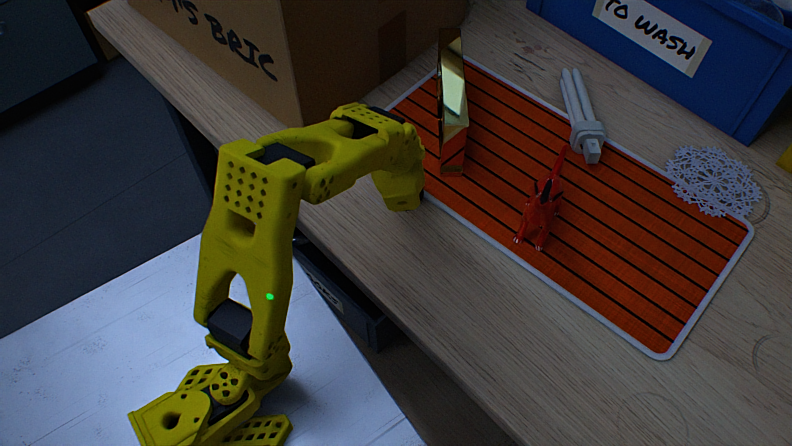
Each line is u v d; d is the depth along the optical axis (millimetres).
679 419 531
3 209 1711
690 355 563
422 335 575
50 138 1858
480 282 606
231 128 720
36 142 1849
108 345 535
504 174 677
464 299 596
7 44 1666
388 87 757
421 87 752
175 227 1676
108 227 1676
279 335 407
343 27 639
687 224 640
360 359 528
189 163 1801
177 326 545
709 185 673
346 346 535
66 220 1689
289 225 365
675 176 680
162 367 524
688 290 597
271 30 593
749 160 692
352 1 626
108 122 1893
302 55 616
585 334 575
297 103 658
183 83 762
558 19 809
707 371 555
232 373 444
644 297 593
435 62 782
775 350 565
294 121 693
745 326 579
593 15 761
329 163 383
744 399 540
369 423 498
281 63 623
